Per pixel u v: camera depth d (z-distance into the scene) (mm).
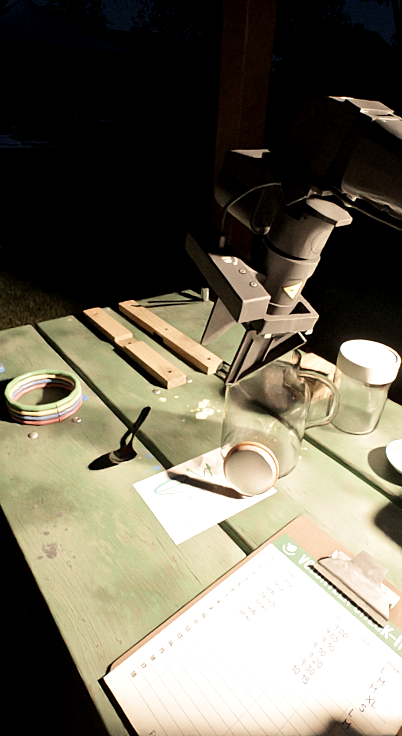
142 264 3892
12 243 4236
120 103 11201
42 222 5009
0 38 7949
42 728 1035
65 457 716
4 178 7153
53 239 4402
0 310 2878
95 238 4530
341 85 6594
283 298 462
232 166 441
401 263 4337
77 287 3379
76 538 588
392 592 541
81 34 9184
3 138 5445
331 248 4586
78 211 4248
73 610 506
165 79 9651
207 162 8699
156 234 4845
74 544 580
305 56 7643
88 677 449
